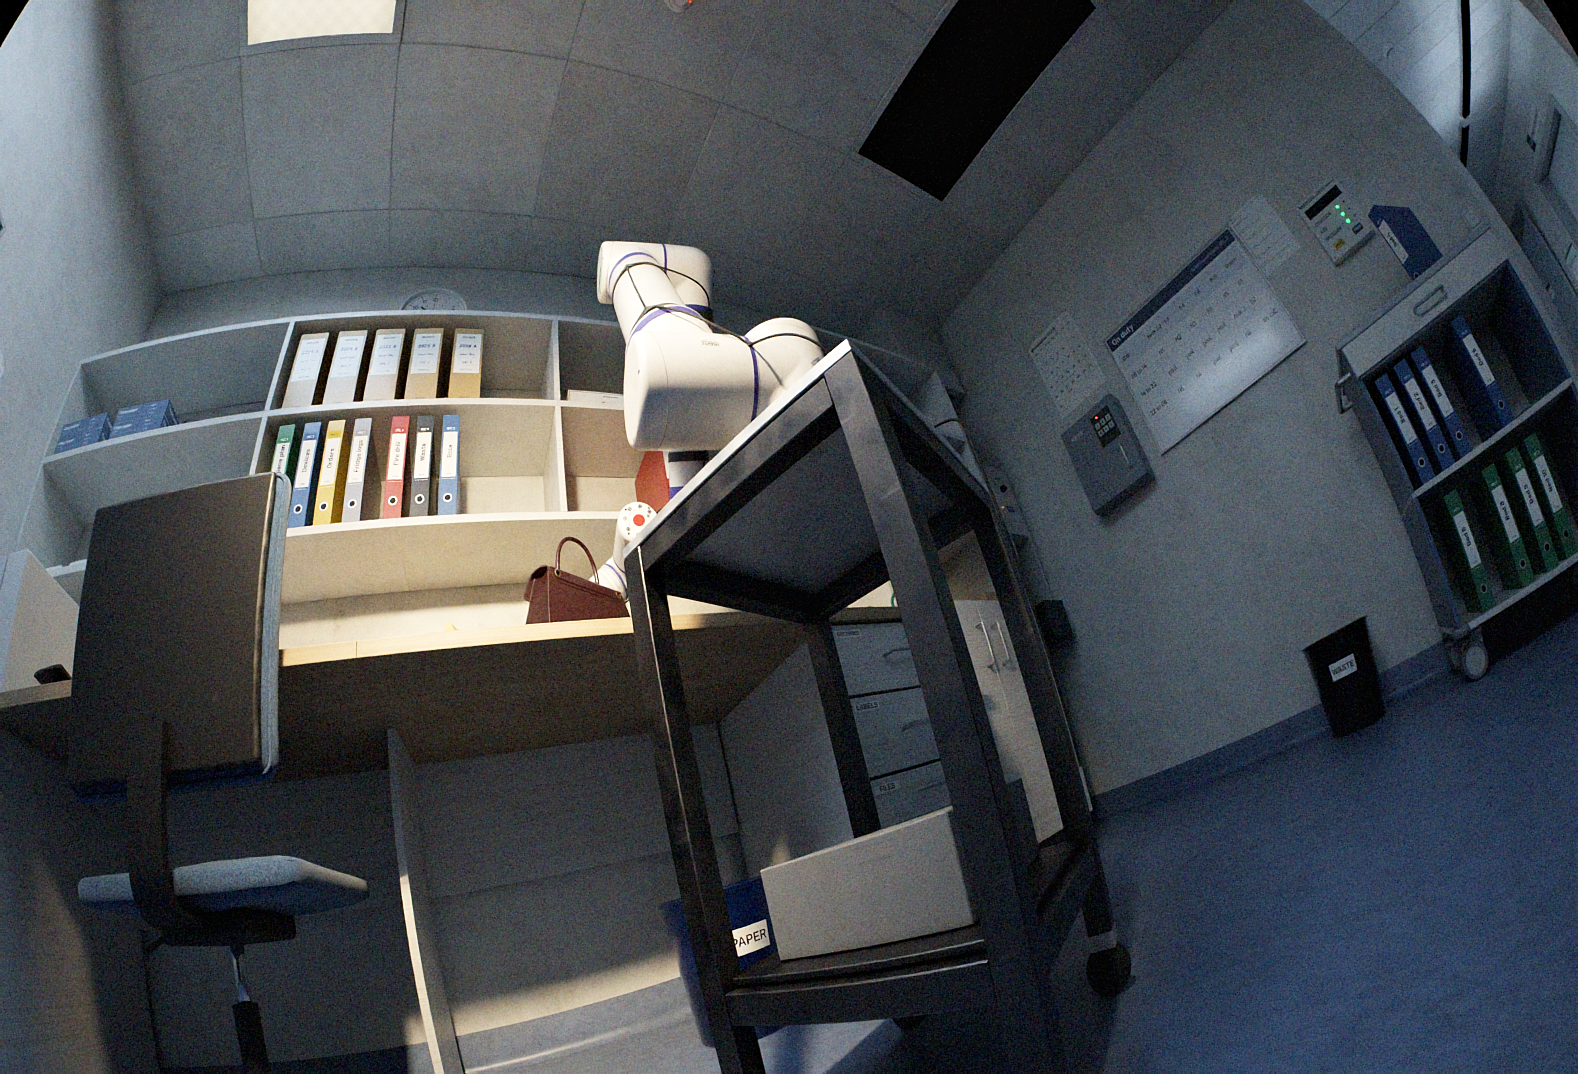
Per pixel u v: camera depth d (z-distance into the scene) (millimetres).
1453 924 264
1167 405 1912
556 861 1358
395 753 980
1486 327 613
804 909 608
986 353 2741
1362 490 1240
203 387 1038
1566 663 350
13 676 326
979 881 413
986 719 447
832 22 1344
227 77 612
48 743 409
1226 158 1368
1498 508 608
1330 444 1325
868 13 1322
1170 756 2082
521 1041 1204
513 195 1629
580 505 1778
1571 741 230
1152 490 2053
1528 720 378
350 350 1200
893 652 1300
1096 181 1945
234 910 526
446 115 1226
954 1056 706
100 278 596
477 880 1238
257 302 1277
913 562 463
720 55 1395
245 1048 518
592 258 2035
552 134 1474
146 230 766
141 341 943
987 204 2216
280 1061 848
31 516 498
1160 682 2112
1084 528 2385
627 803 1505
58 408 552
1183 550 1960
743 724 1587
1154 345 1907
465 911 1245
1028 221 2328
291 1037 888
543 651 927
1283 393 1457
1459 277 536
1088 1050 554
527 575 1567
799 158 1871
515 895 1326
